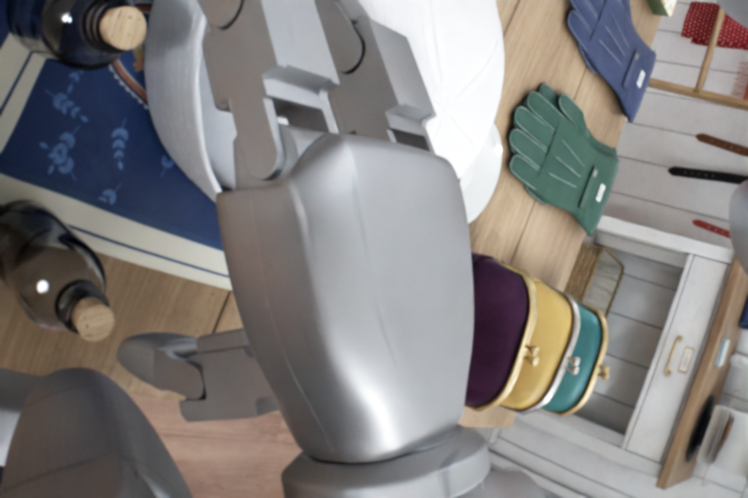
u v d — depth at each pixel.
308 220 0.142
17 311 0.260
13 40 0.245
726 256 1.770
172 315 0.341
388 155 0.171
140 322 0.323
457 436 0.168
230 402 0.177
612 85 0.777
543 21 0.640
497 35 0.352
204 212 0.353
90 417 0.057
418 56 0.292
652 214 2.312
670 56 2.558
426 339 0.165
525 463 2.092
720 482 1.824
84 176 0.286
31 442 0.052
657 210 2.310
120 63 0.295
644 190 2.364
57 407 0.058
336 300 0.142
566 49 0.689
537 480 2.032
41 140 0.264
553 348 0.602
